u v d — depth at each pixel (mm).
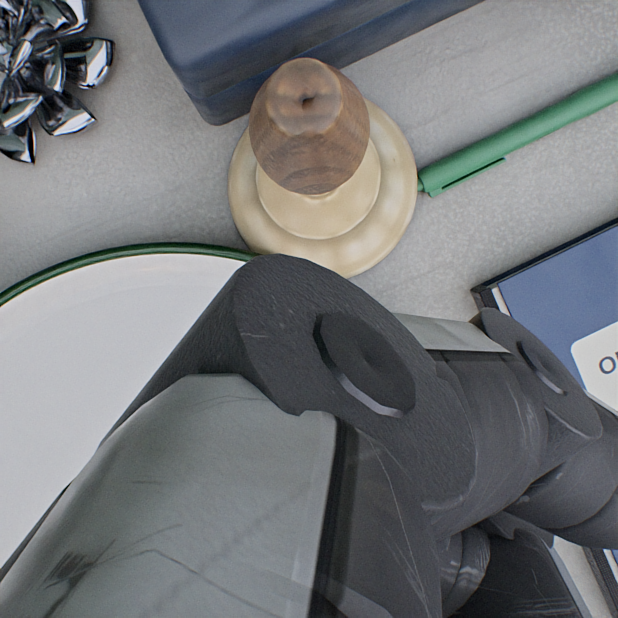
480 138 256
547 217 262
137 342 253
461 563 91
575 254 252
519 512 78
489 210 260
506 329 76
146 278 248
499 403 55
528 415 60
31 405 255
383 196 221
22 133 236
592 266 253
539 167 259
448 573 89
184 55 159
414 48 248
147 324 252
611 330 258
